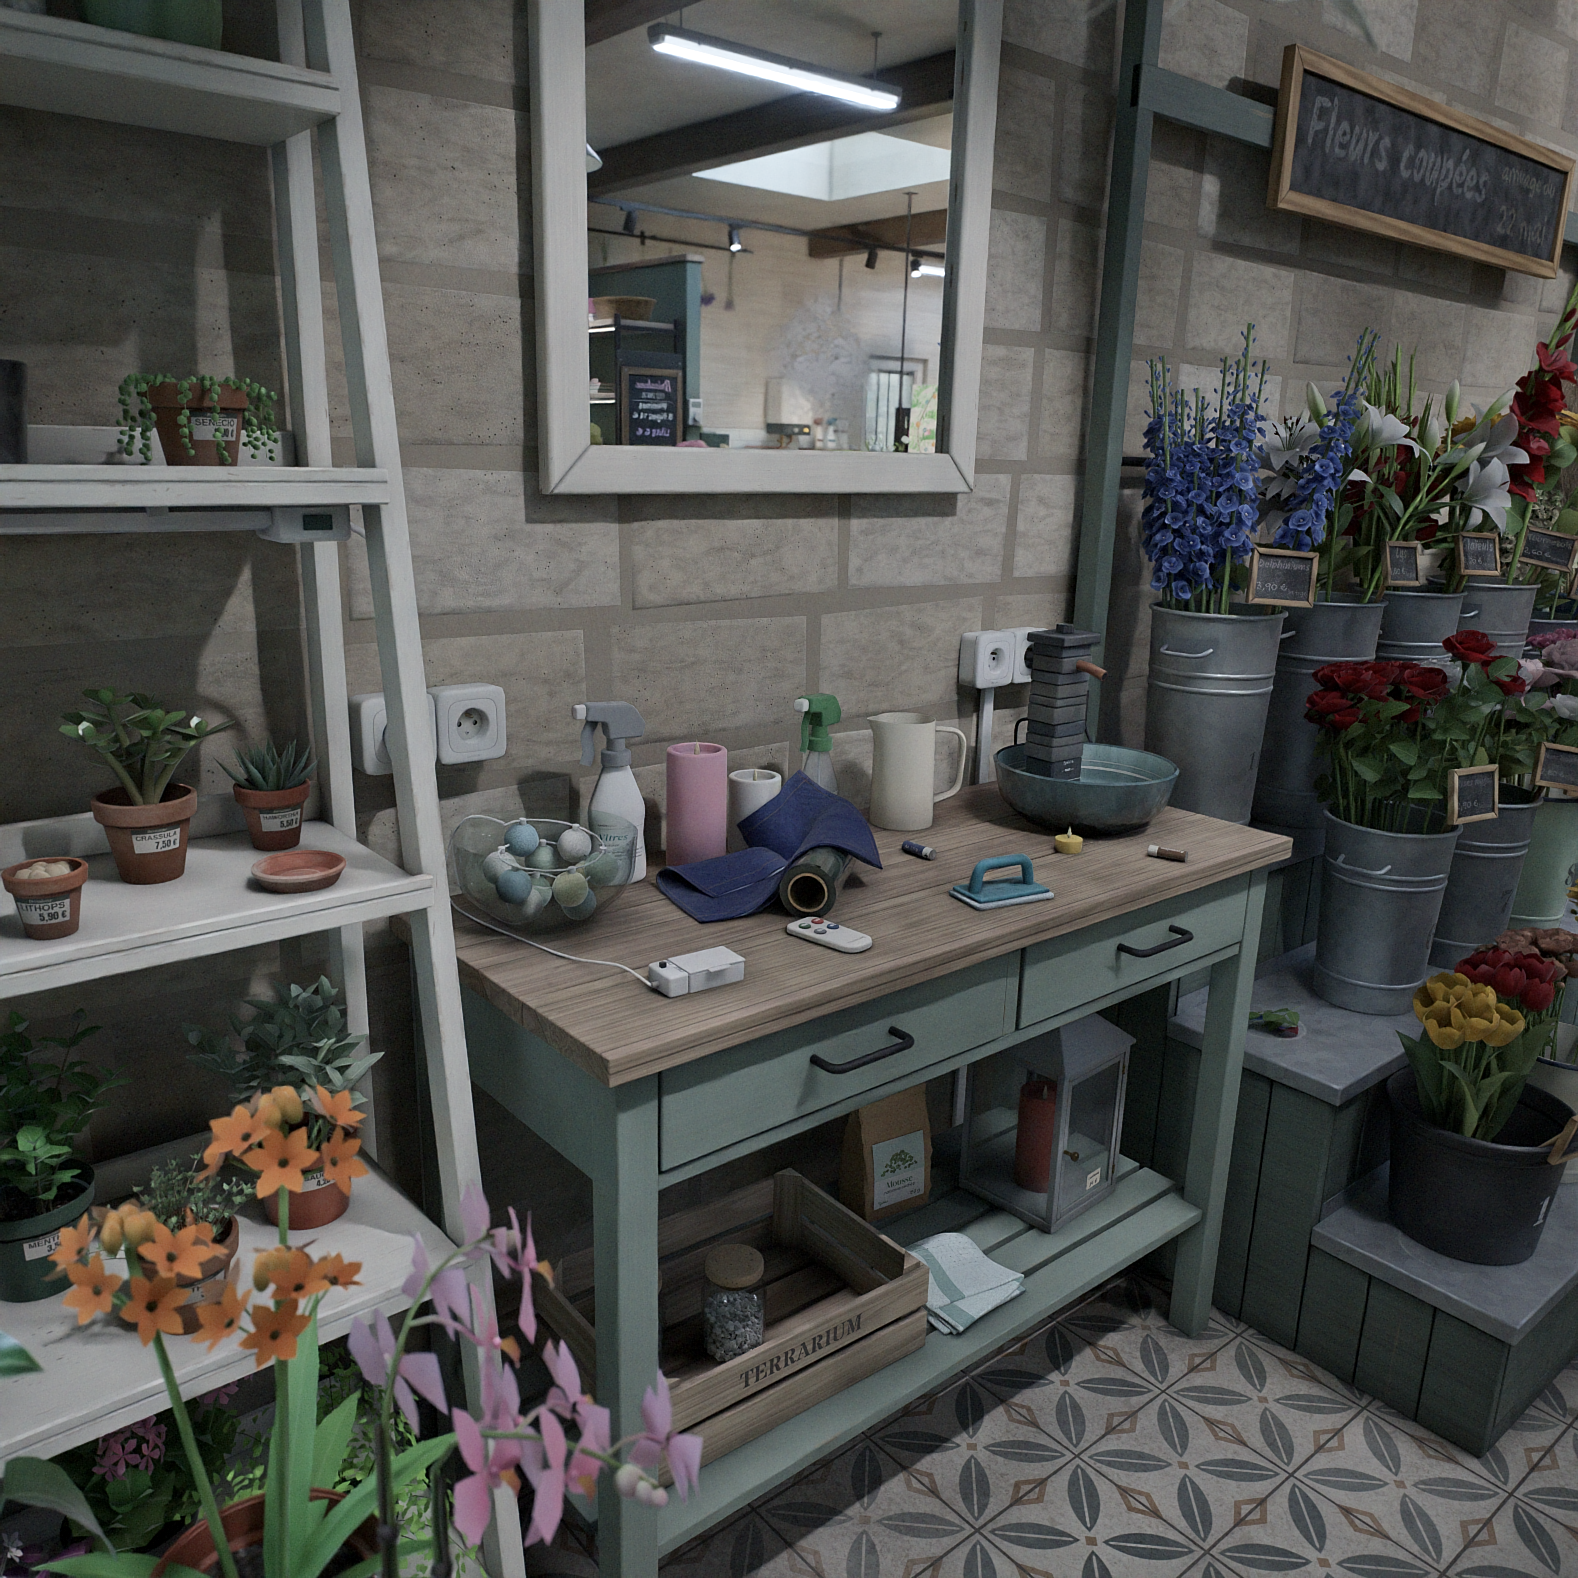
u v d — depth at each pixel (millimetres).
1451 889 2229
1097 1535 1616
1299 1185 1905
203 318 1208
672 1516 1353
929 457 1800
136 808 1102
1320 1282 1903
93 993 1278
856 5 1578
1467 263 2741
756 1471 1416
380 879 1168
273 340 1252
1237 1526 1635
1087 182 1934
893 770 1762
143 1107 1332
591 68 1378
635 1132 1161
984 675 1967
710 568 1644
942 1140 2105
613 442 1494
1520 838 2191
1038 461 2006
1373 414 2026
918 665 1932
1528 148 2620
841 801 1655
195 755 1290
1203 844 1756
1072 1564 1572
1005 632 1981
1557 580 2894
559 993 1227
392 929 1434
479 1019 1358
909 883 1565
